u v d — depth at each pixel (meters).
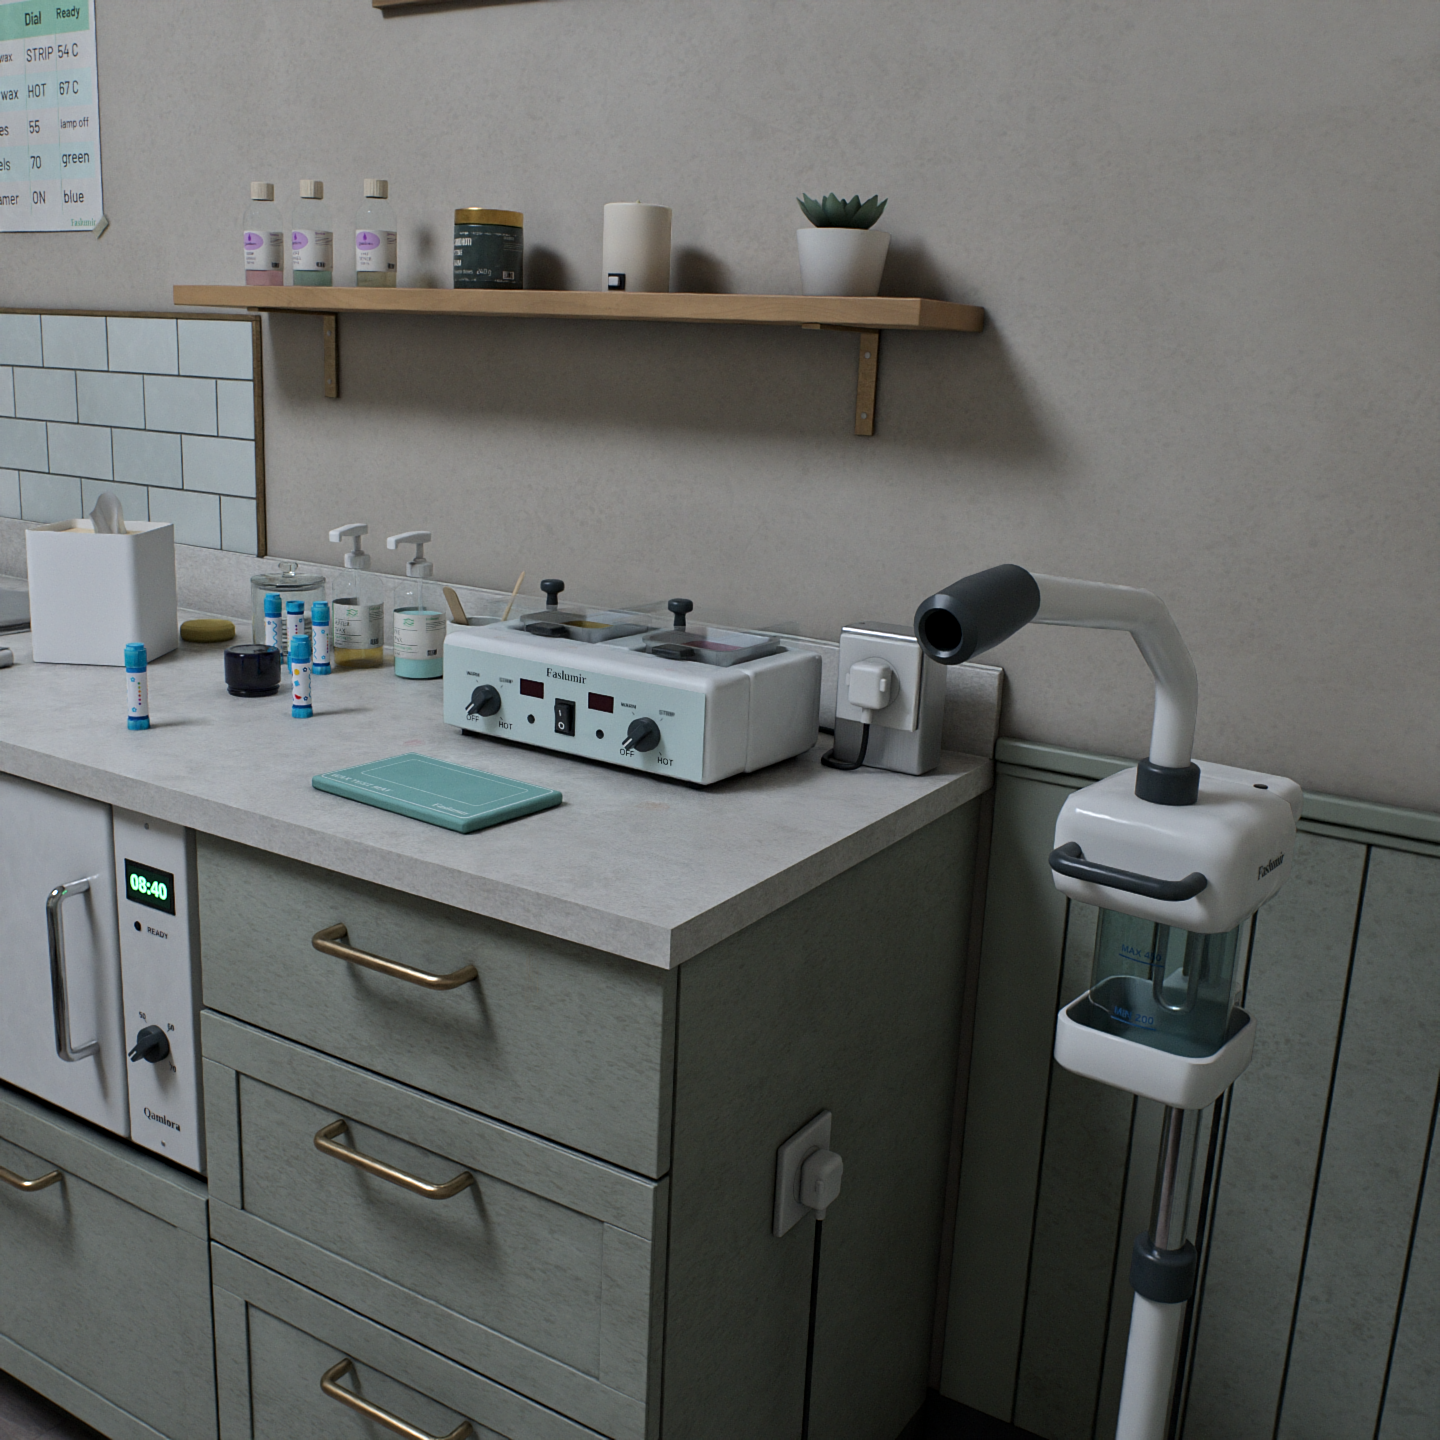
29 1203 1.570
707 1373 1.215
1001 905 1.539
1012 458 1.457
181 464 2.089
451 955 1.168
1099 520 1.423
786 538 1.606
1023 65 1.384
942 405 1.486
